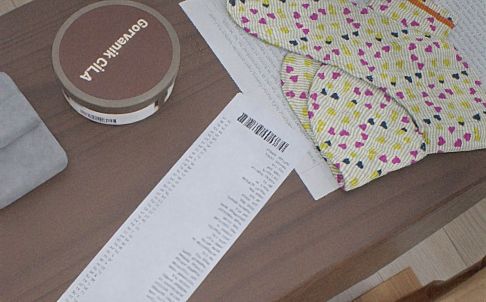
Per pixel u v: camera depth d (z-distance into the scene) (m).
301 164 0.494
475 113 0.488
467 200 0.631
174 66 0.477
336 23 0.521
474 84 0.504
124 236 0.484
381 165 0.477
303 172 0.493
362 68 0.504
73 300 0.473
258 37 0.520
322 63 0.510
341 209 0.486
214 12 0.530
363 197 0.488
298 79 0.508
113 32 0.485
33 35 0.529
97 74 0.476
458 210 0.730
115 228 0.486
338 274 0.580
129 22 0.487
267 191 0.490
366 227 0.482
